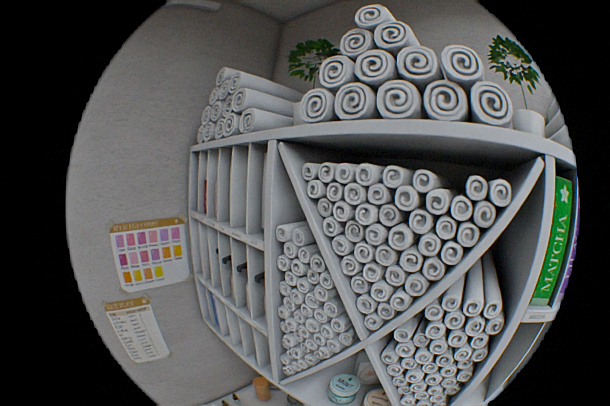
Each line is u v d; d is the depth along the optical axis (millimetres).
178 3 319
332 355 351
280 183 382
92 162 317
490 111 176
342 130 281
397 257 279
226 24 551
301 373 380
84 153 278
